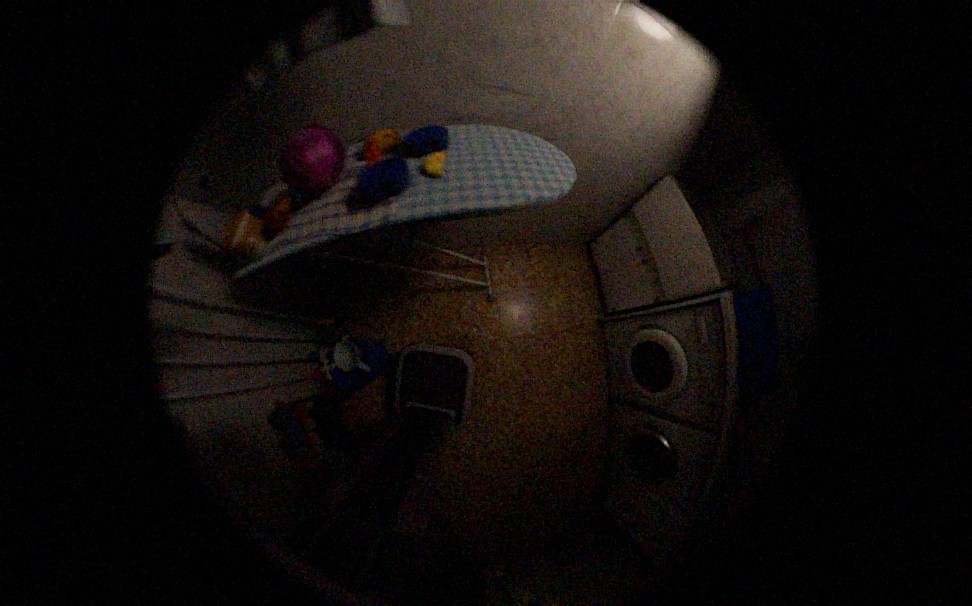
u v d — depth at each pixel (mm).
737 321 255
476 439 945
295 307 801
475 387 1022
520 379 1049
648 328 708
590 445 959
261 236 207
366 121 275
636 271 803
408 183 262
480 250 1210
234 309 343
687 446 341
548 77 214
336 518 100
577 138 411
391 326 1061
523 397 1025
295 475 371
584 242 1273
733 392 200
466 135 320
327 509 107
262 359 411
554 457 934
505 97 286
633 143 370
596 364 1098
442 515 756
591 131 371
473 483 859
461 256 978
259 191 268
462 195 273
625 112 260
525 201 281
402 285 1121
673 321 565
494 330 1103
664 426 522
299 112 143
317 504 106
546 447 952
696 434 322
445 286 1140
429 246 811
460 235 1031
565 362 1089
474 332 1092
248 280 435
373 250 993
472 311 1119
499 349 1081
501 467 904
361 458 291
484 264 1136
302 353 808
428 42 112
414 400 757
